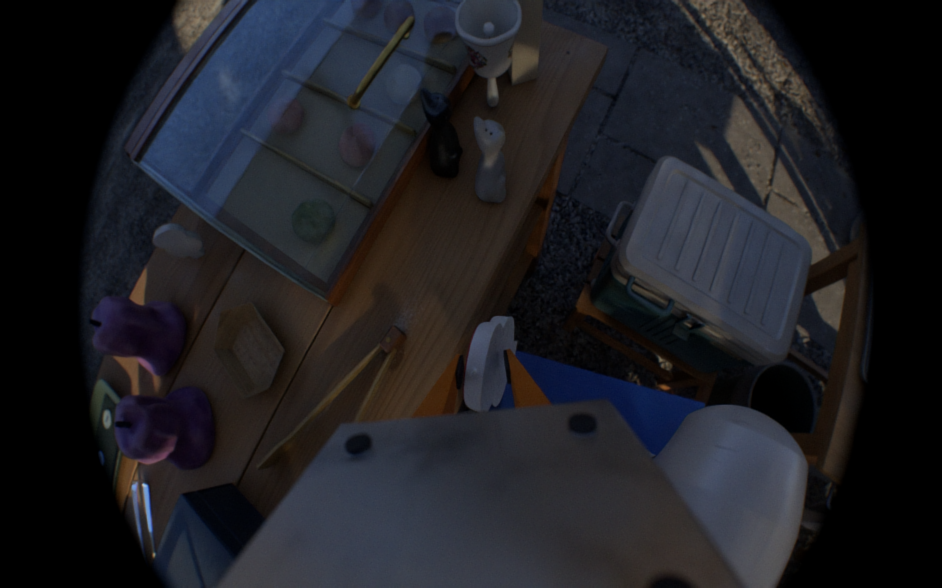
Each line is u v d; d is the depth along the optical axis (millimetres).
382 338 436
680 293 665
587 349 1255
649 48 1525
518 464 65
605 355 1258
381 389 422
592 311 981
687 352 857
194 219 505
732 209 695
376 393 422
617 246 794
